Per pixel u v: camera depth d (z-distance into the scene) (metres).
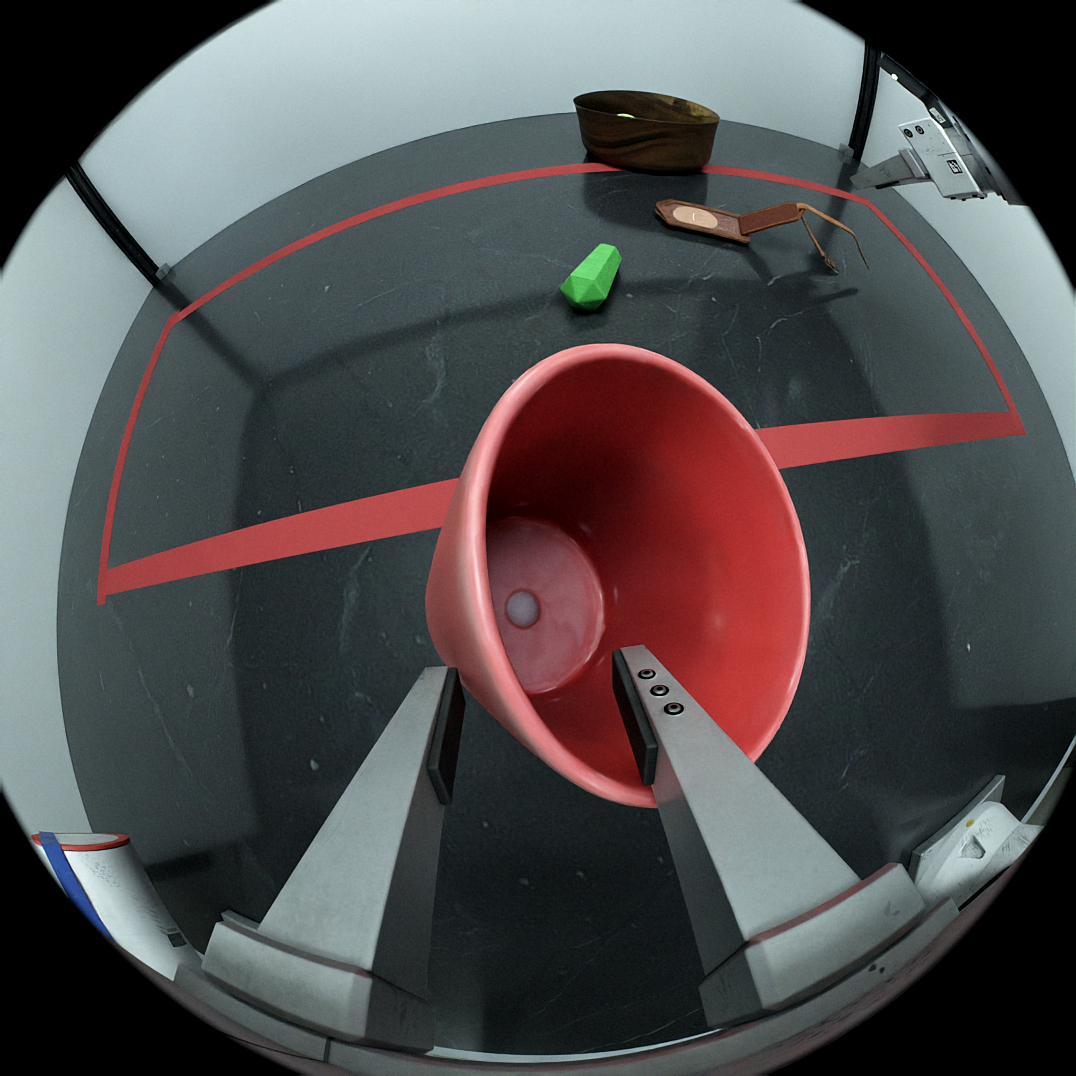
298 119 0.384
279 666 0.269
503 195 0.402
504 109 0.487
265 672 0.269
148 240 0.454
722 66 0.336
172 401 0.382
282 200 0.529
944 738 0.183
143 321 0.504
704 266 0.331
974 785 0.153
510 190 0.404
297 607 0.280
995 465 0.235
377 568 0.281
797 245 0.337
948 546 0.229
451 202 0.410
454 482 0.292
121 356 0.484
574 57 0.367
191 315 0.445
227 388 0.364
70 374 0.363
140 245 0.450
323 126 0.425
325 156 0.497
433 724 0.073
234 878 0.212
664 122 0.301
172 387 0.392
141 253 0.467
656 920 0.187
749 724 0.095
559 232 0.364
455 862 0.217
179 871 0.210
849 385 0.280
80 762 0.254
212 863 0.217
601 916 0.193
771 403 0.283
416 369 0.327
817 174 0.401
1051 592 0.176
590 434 0.128
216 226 0.538
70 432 0.389
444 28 0.271
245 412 0.346
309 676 0.264
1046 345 0.183
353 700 0.257
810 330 0.299
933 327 0.290
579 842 0.214
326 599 0.279
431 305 0.349
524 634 0.161
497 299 0.341
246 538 0.303
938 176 0.081
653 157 0.362
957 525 0.231
